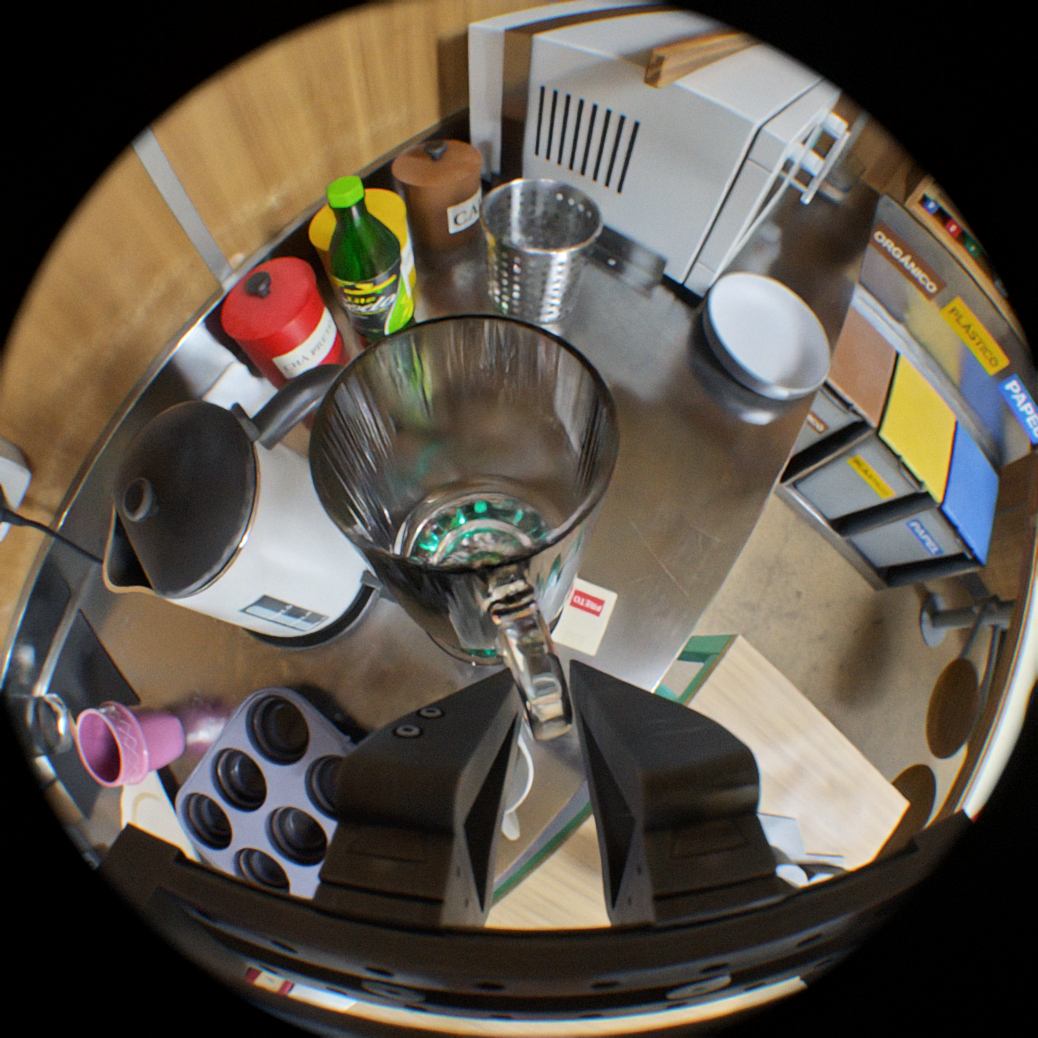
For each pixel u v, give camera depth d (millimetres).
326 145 378
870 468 1046
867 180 669
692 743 71
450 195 432
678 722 81
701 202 385
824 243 573
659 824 60
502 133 435
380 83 351
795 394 459
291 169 369
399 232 410
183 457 227
